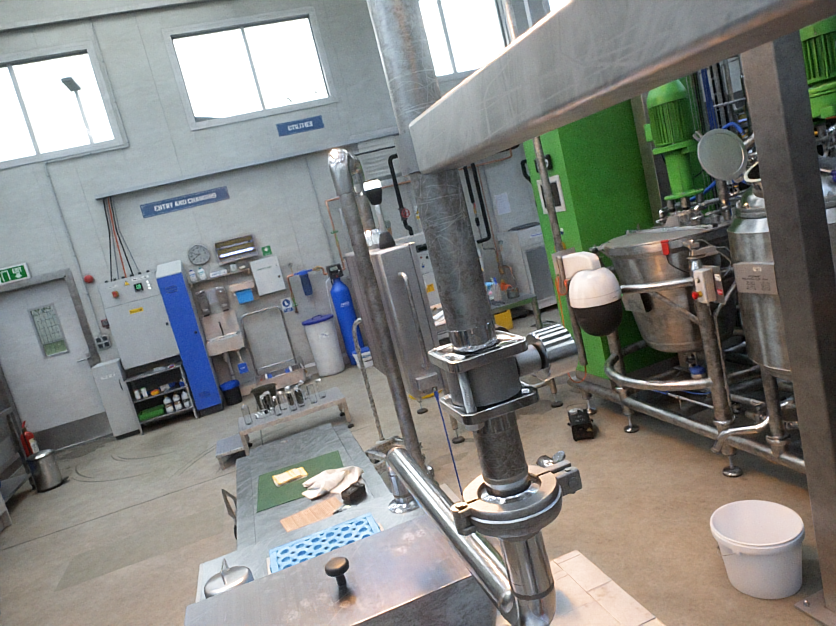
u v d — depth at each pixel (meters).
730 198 3.400
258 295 8.031
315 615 0.722
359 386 7.012
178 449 6.312
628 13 0.148
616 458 3.738
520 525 0.352
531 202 9.048
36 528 5.047
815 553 2.486
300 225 8.114
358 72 8.172
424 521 0.879
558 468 0.394
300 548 1.574
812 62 2.281
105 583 3.783
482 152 0.267
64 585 3.892
